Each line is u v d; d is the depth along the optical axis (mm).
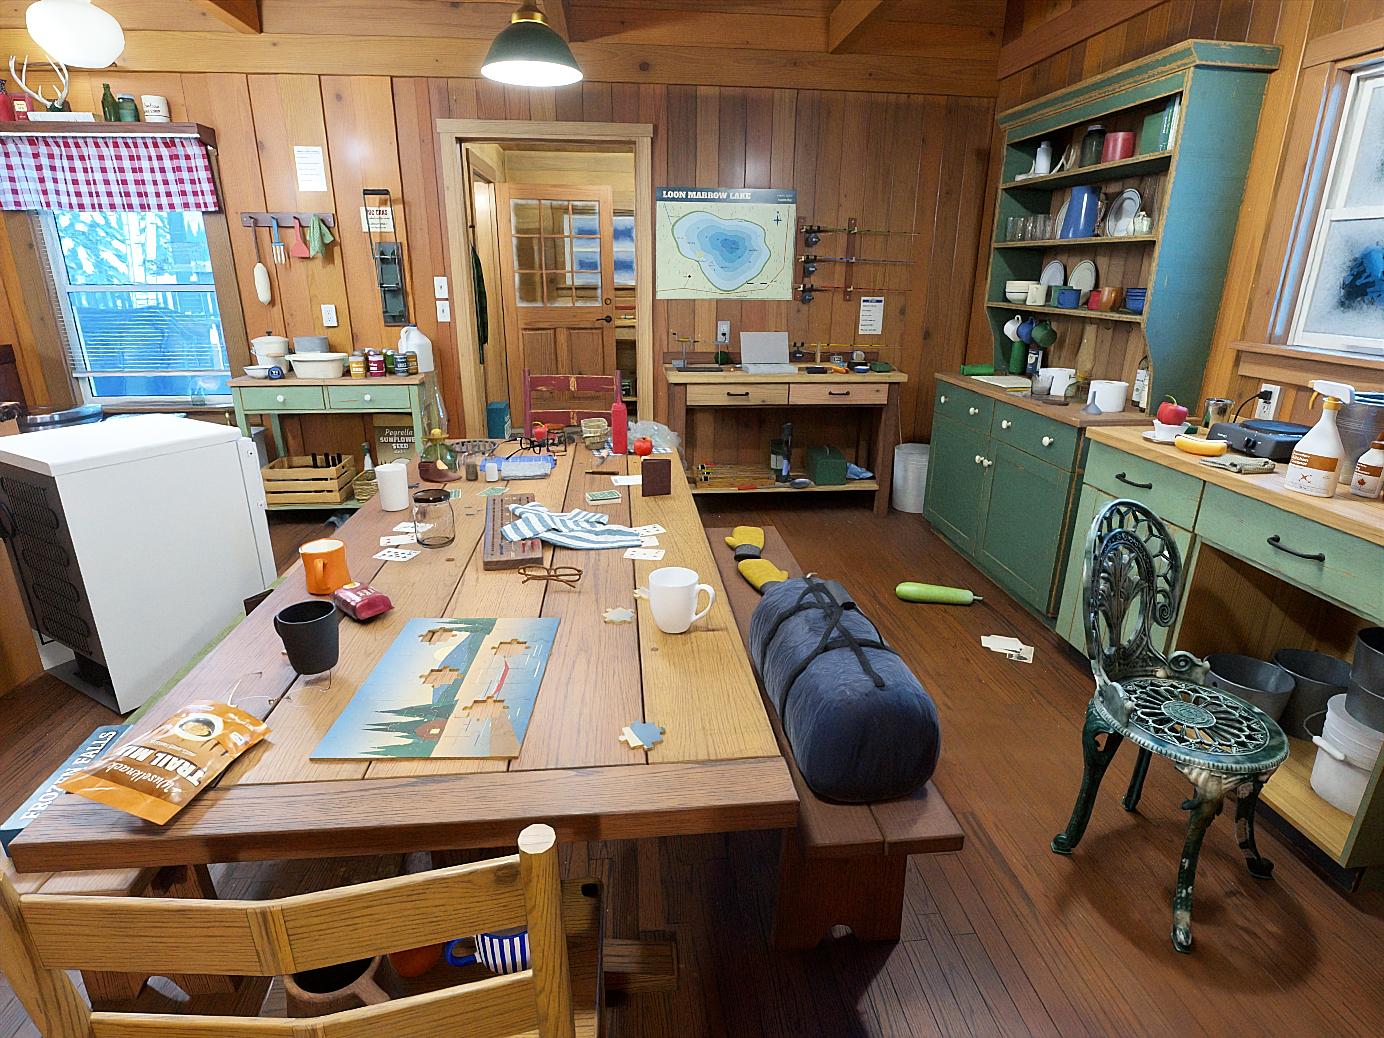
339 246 4030
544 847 541
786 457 4302
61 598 2319
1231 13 2530
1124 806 2004
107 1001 1438
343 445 4378
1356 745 1790
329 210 3967
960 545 3671
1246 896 1717
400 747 998
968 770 2159
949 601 3216
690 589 1295
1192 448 2163
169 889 1366
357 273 4100
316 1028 579
